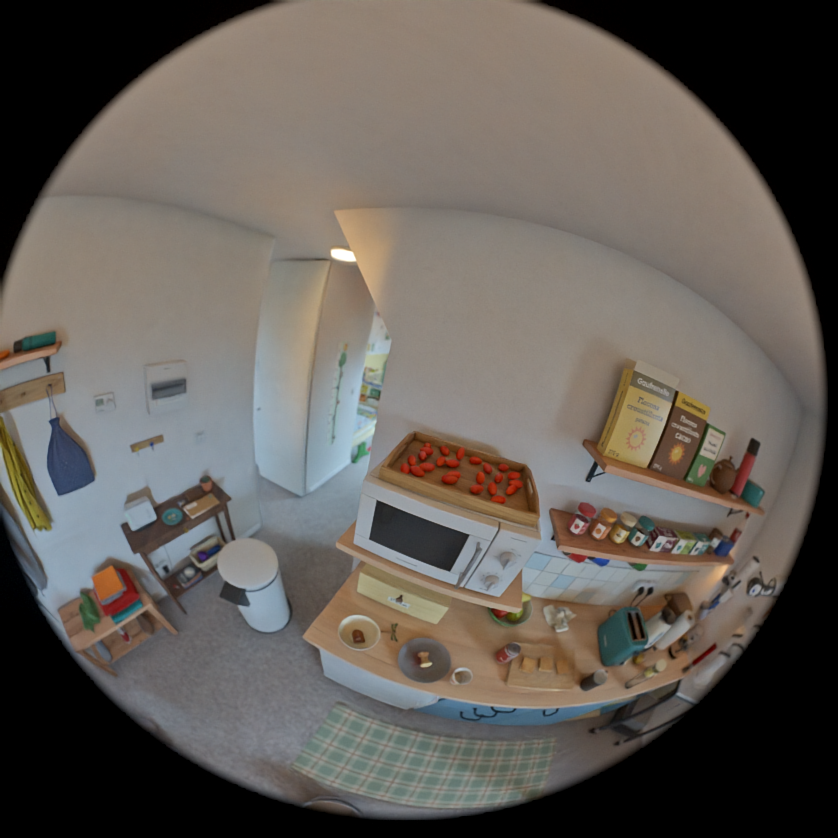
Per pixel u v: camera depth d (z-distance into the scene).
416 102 0.248
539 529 0.490
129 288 0.580
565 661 0.492
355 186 0.650
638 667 0.303
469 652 0.619
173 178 0.379
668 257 0.401
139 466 0.811
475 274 0.757
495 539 0.494
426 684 0.479
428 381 0.889
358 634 0.643
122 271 0.510
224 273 1.069
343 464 3.242
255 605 0.892
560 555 0.826
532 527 0.496
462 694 0.435
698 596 0.471
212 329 1.131
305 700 0.632
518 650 0.543
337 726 0.502
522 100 0.180
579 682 0.377
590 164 0.271
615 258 0.566
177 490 1.074
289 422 2.295
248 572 0.911
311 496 2.561
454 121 0.291
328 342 2.239
